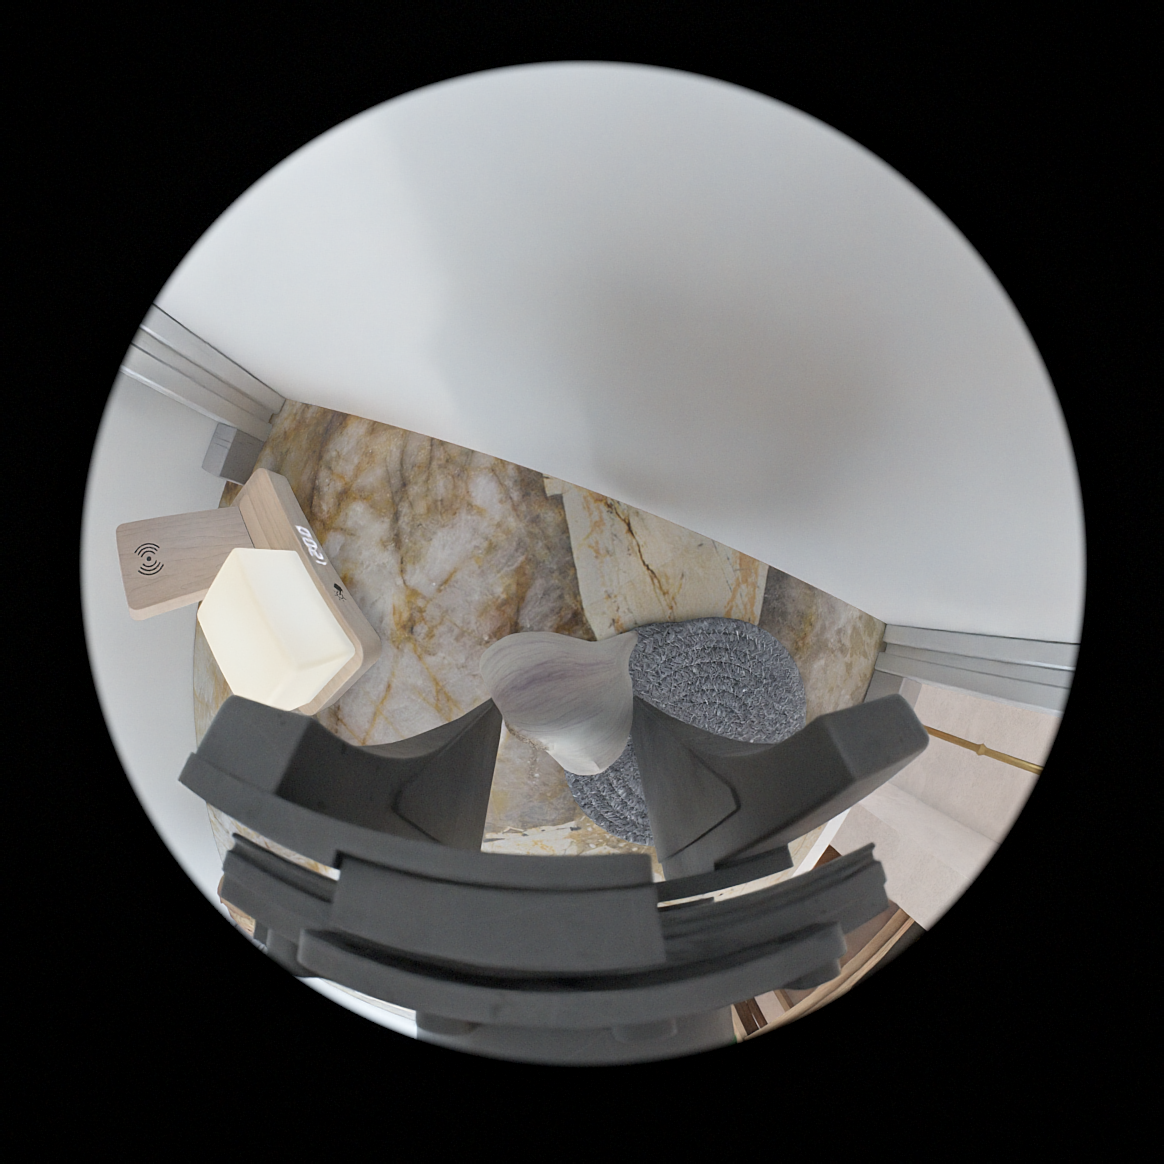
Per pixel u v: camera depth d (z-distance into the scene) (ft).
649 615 0.673
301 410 0.639
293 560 0.526
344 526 0.639
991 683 0.331
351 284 0.201
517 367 0.310
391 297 0.222
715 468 0.380
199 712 0.568
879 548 0.358
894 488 0.232
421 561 0.649
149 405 0.273
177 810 0.378
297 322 0.268
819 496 0.324
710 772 0.201
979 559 0.224
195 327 0.249
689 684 0.648
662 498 0.563
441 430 0.595
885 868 1.107
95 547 0.203
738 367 0.205
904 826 1.288
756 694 0.659
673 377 0.249
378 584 0.640
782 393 0.208
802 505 0.365
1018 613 0.238
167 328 0.197
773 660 0.662
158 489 0.378
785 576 0.697
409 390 0.438
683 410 0.291
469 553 0.656
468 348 0.294
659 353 0.226
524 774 0.642
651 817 0.328
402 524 0.649
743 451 0.315
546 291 0.193
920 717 2.386
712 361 0.211
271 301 0.217
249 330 0.283
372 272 0.186
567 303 0.201
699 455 0.365
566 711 0.352
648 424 0.343
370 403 0.539
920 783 1.951
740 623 0.663
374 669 0.631
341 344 0.322
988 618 0.322
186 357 0.282
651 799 0.333
